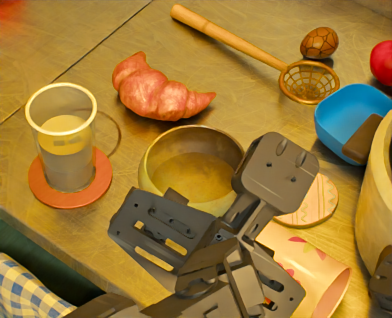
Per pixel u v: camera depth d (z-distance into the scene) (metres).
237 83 1.237
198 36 1.294
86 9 1.325
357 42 1.291
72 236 1.078
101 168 1.136
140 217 0.683
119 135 1.176
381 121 1.004
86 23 1.307
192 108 1.177
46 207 1.103
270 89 1.231
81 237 1.077
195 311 0.569
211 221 0.685
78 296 1.686
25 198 1.111
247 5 1.336
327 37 1.240
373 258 1.000
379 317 1.016
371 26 1.312
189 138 1.146
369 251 1.006
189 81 1.238
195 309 0.568
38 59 1.260
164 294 1.030
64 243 1.071
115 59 1.262
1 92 1.220
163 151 1.140
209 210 1.052
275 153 0.649
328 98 1.163
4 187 1.121
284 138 0.652
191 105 1.176
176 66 1.256
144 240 0.687
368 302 1.028
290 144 0.653
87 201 1.104
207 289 0.577
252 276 0.623
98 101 1.213
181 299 0.583
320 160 1.156
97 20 1.311
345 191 1.126
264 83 1.238
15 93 1.220
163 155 1.140
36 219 1.092
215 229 0.662
